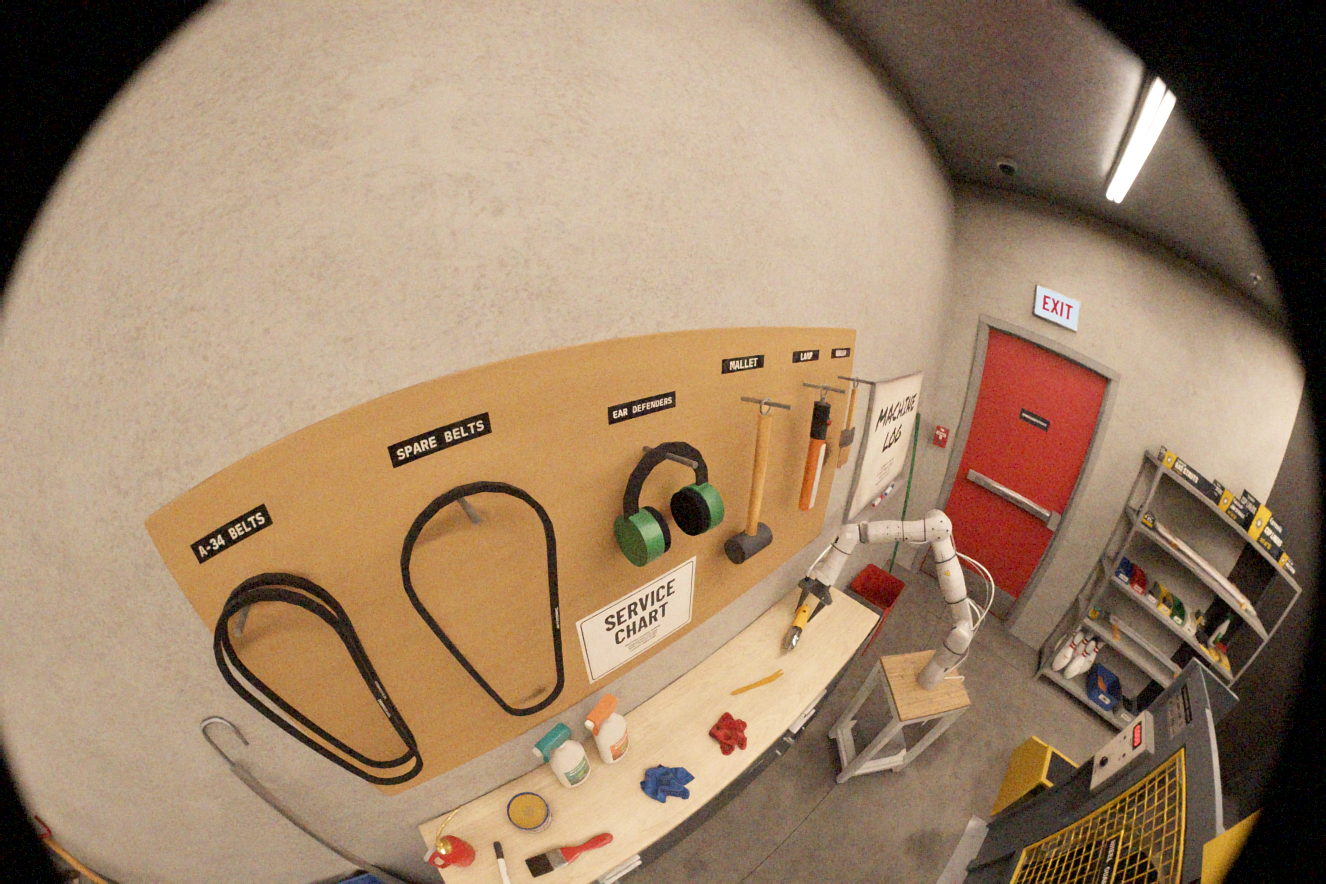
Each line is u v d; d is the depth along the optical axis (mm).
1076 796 510
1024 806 803
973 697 1671
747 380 707
